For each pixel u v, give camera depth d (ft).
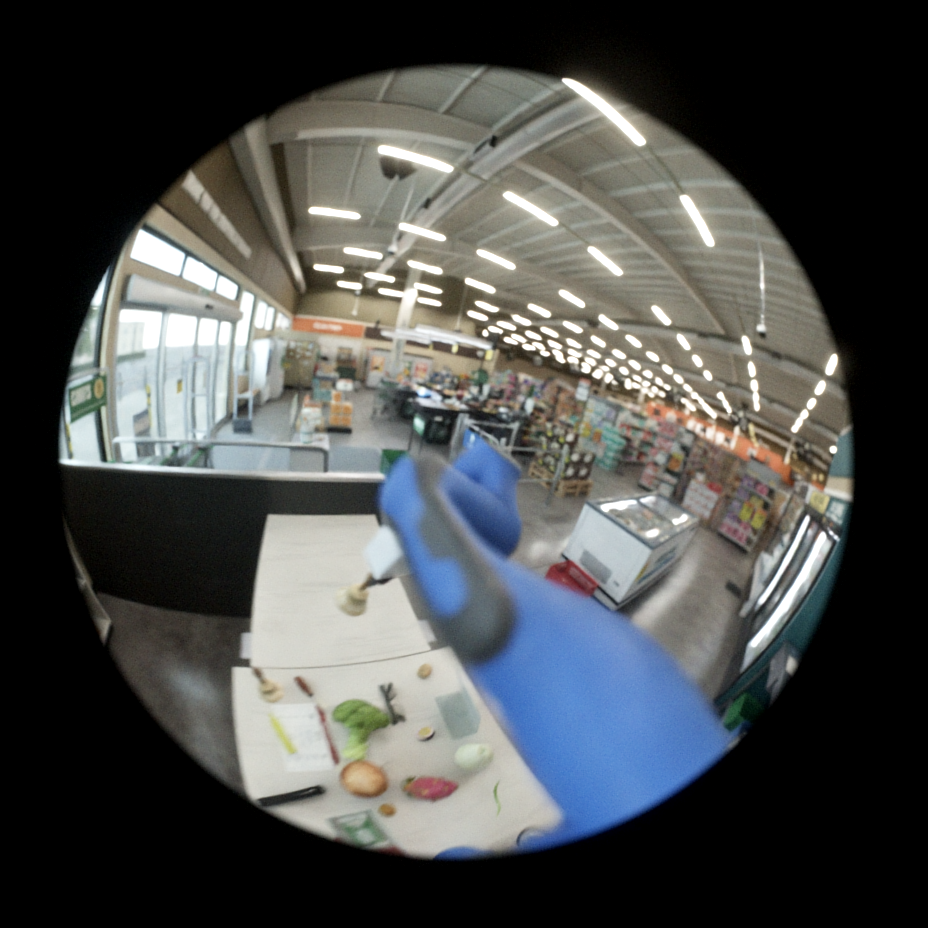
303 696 1.664
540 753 0.267
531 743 0.296
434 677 2.287
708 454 24.127
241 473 3.620
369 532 4.418
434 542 0.649
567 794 0.175
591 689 0.306
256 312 17.641
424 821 0.772
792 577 3.250
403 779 1.161
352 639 2.490
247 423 14.240
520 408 22.915
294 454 7.062
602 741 0.219
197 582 3.687
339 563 3.555
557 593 0.499
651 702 0.237
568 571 8.119
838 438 4.081
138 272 2.696
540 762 0.256
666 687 0.252
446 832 0.676
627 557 6.881
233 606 4.252
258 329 19.657
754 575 7.886
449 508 0.740
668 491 19.558
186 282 5.902
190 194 2.815
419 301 47.117
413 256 34.551
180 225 3.524
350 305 42.238
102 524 2.124
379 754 1.354
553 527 12.250
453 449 15.153
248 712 1.238
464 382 33.162
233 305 12.172
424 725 1.739
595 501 8.521
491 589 0.477
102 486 2.052
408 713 1.832
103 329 2.190
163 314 5.240
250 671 1.643
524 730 0.325
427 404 19.407
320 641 2.327
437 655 2.565
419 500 0.807
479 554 0.566
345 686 1.932
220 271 8.898
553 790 0.199
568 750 0.238
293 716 1.424
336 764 1.134
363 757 1.198
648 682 0.273
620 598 6.848
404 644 2.614
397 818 0.762
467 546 0.579
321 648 2.251
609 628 0.405
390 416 23.908
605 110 2.391
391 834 0.585
